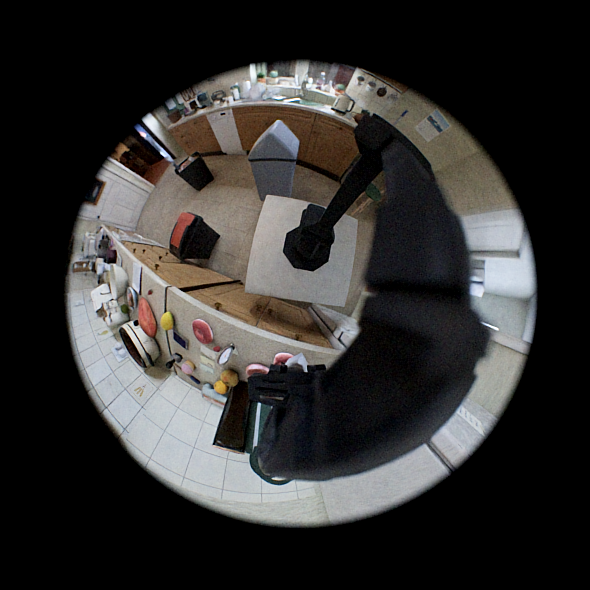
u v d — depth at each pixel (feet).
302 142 1.637
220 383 0.966
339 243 1.513
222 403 0.908
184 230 1.635
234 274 3.604
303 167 3.081
